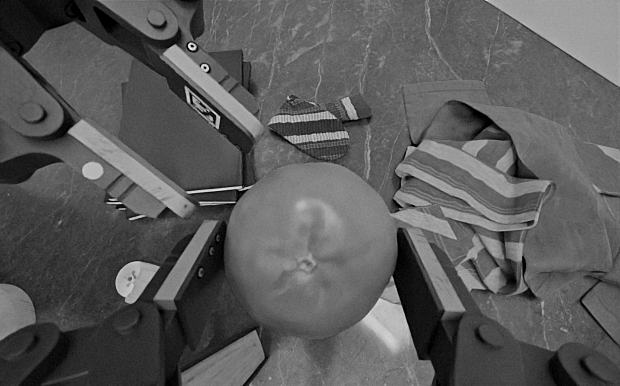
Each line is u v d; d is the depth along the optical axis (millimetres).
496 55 437
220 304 319
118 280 328
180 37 87
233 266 83
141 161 77
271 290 78
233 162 343
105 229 356
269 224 78
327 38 462
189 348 77
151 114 373
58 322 318
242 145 101
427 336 72
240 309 316
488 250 308
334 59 445
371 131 395
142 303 64
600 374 51
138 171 77
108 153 74
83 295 328
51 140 73
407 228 95
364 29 467
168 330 65
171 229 353
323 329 82
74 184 380
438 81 420
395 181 366
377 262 80
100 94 435
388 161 377
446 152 330
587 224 308
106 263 340
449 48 446
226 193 338
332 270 77
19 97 68
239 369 214
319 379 290
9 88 67
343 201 79
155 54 86
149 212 80
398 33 461
